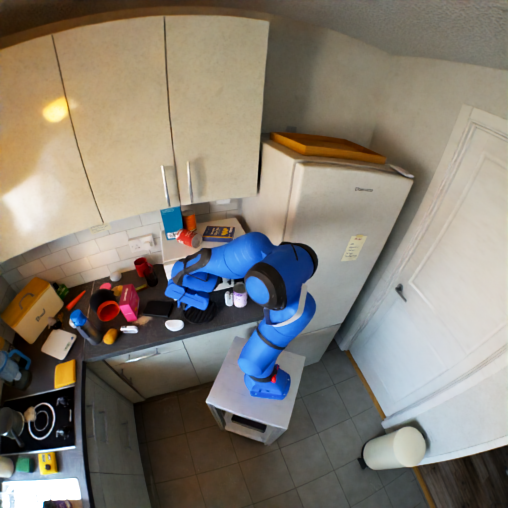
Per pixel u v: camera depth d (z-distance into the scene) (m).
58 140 0.442
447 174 0.764
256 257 0.542
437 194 0.863
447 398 1.064
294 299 0.544
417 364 1.352
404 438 1.205
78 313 0.843
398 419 1.511
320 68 0.703
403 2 0.211
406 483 1.408
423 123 0.741
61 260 1.056
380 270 1.440
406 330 1.401
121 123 0.506
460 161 0.691
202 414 1.709
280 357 1.157
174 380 1.510
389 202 0.781
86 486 0.619
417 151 0.859
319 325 1.430
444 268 1.016
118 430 1.165
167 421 1.644
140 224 1.127
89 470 0.687
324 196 0.685
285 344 0.682
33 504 0.505
